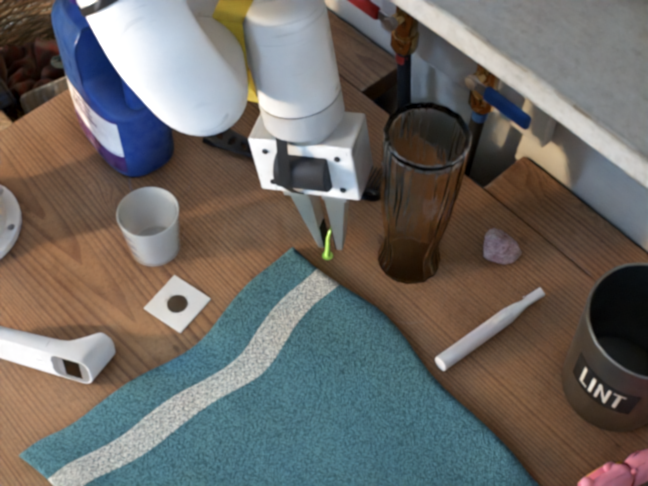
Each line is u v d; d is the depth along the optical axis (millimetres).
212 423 903
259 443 892
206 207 1052
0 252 1005
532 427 906
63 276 1000
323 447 890
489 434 894
